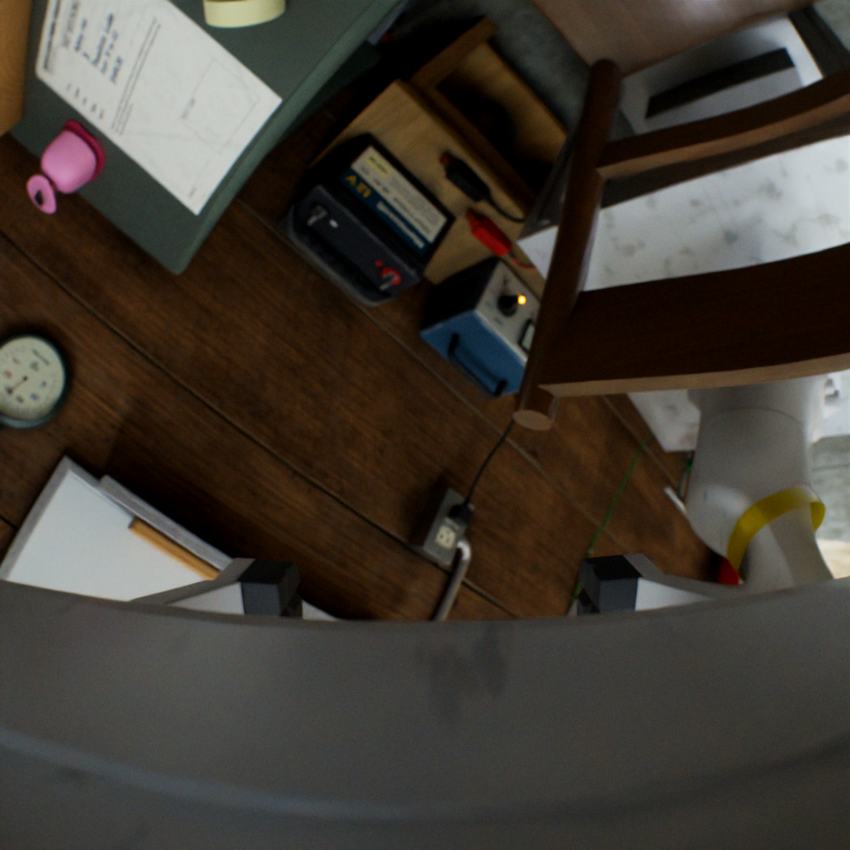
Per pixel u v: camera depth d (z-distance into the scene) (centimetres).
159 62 37.5
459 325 85.3
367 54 90.4
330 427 82.5
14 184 55.7
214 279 74.1
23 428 53.7
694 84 69.7
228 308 74.9
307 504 78.1
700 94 66.1
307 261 84.7
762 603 6.7
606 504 123.0
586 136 44.0
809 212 37.1
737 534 36.4
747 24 39.4
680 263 48.4
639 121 82.3
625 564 11.3
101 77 40.6
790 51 58.6
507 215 80.3
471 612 93.5
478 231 81.1
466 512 86.5
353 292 78.3
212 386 71.9
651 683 5.3
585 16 46.7
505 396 107.2
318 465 80.2
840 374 47.7
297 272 82.9
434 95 74.0
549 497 110.7
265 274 79.4
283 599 10.9
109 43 36.6
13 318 55.1
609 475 125.4
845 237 36.8
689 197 42.1
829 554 191.3
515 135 99.9
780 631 5.9
